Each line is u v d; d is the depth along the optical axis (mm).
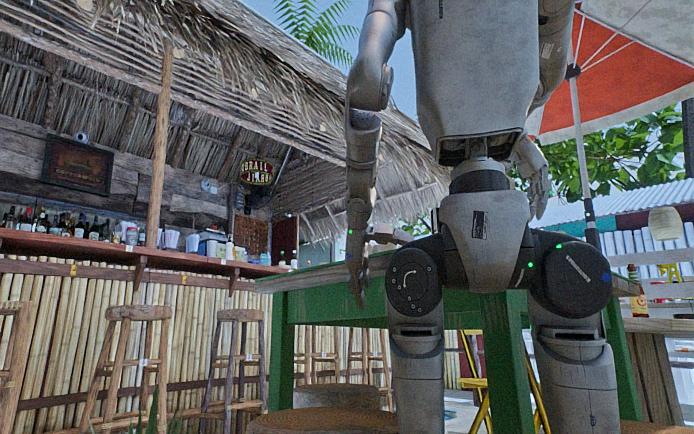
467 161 691
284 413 944
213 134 5889
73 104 4933
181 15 2424
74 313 2773
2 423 1995
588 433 605
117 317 2466
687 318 2254
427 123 718
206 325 3319
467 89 677
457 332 7994
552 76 869
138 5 2631
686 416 3284
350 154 727
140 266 2963
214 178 6280
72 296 2749
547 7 753
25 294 2598
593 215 2637
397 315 728
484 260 624
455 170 695
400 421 661
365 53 665
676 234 5233
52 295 2682
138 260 2988
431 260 655
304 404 1471
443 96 684
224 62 2853
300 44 5866
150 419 1172
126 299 2957
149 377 3004
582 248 613
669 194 6117
